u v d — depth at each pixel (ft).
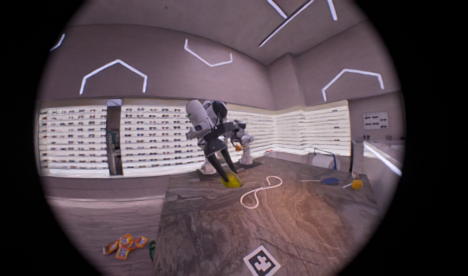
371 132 3.076
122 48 3.617
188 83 5.654
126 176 3.755
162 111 5.042
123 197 3.454
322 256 0.340
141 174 4.311
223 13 4.208
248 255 0.605
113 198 3.167
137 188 3.907
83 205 2.081
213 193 1.938
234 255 0.624
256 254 0.602
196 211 1.365
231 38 6.388
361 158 3.147
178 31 5.287
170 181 2.415
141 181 4.062
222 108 1.354
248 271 0.439
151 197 4.335
